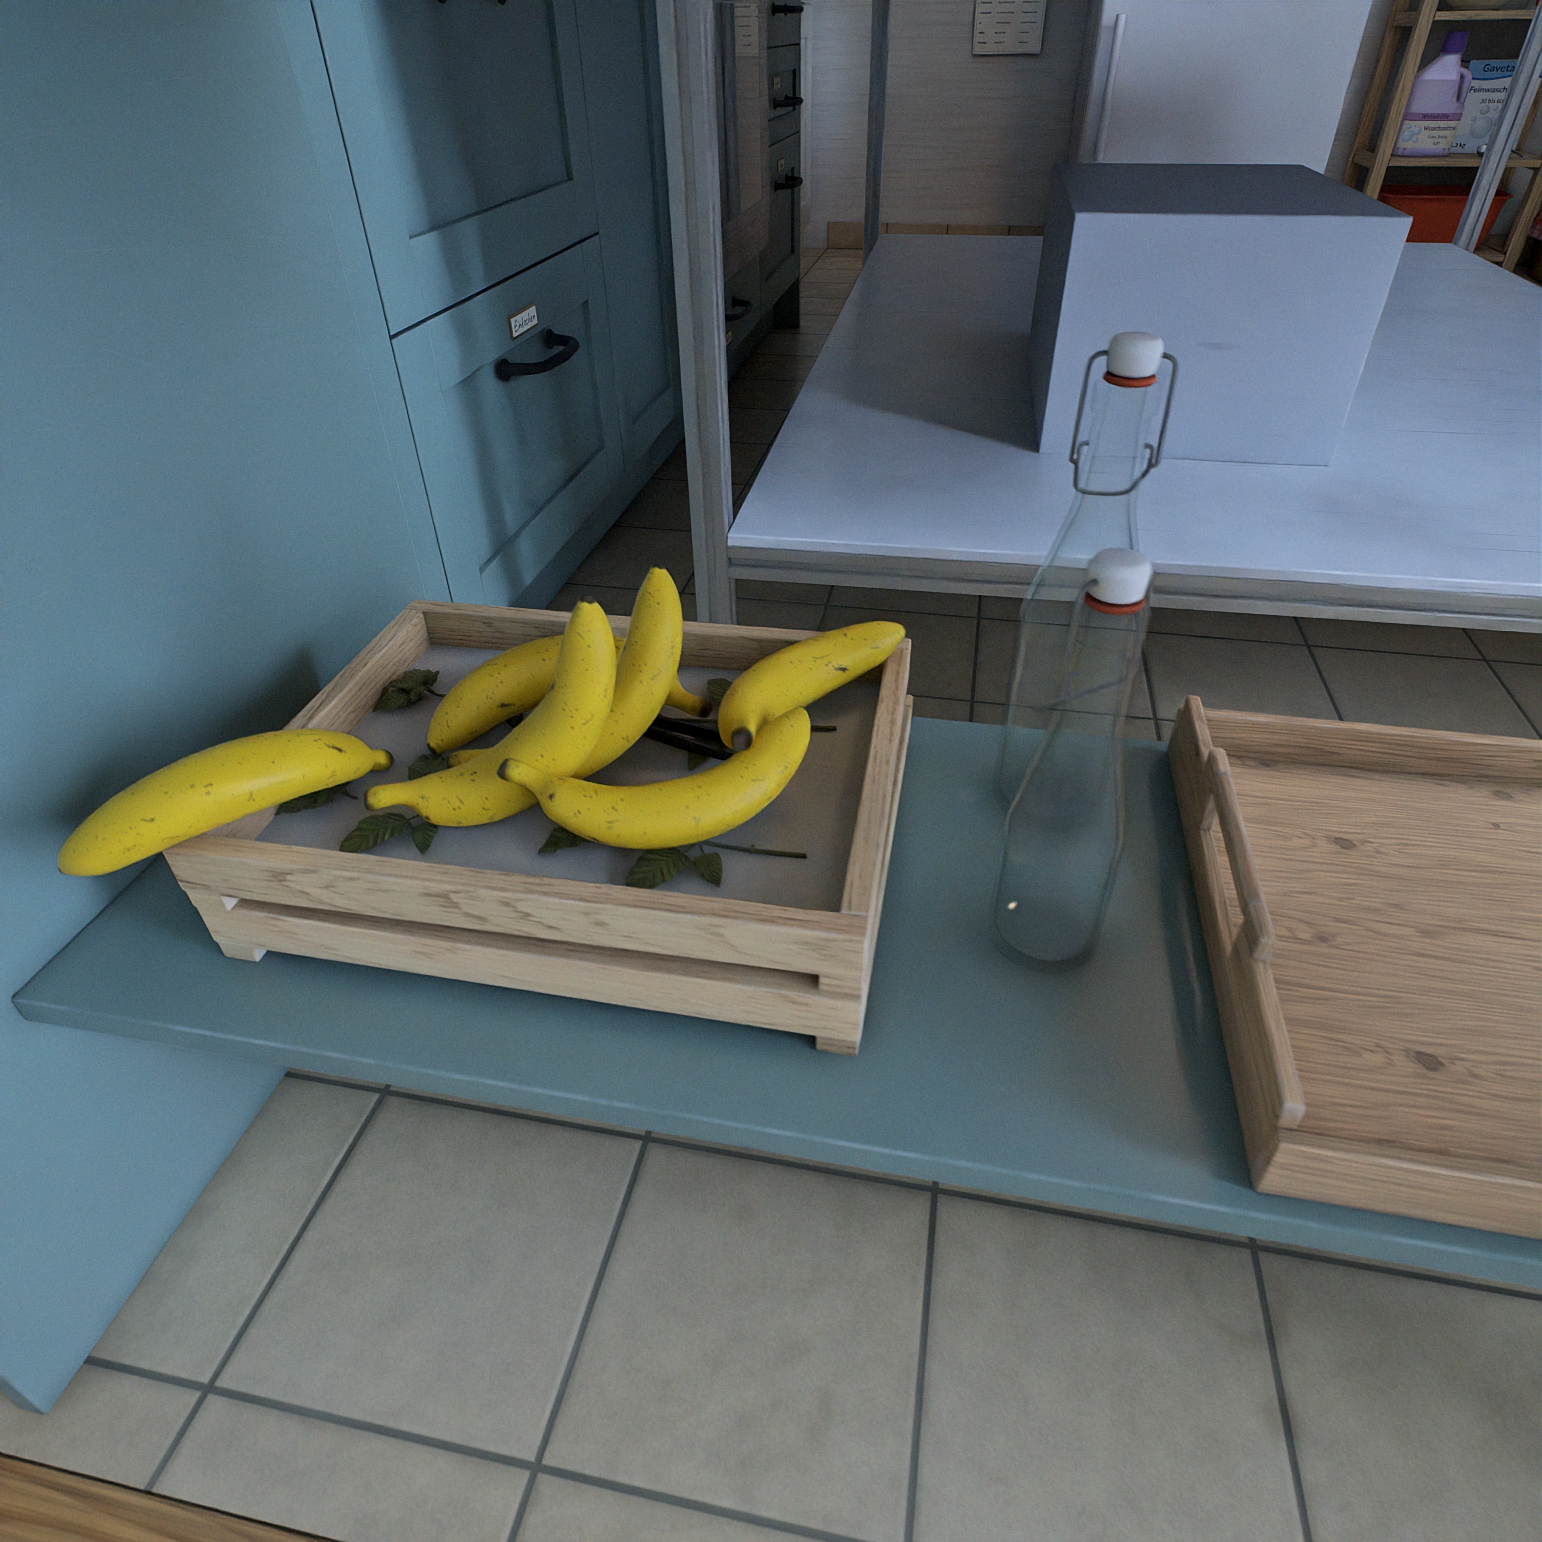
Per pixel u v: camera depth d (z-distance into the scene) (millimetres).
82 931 538
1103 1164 422
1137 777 636
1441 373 1335
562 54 1036
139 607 555
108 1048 567
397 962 493
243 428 618
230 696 633
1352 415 1200
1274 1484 521
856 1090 453
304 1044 477
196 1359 576
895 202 3241
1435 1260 398
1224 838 506
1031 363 1339
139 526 548
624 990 470
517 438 1049
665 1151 679
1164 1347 575
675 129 748
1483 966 499
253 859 465
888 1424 546
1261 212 949
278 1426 548
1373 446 1113
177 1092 625
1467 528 934
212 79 564
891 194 3230
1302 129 2407
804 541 933
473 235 901
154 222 536
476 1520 513
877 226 2219
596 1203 650
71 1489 526
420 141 817
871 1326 587
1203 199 1020
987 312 1641
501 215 947
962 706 1114
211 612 608
